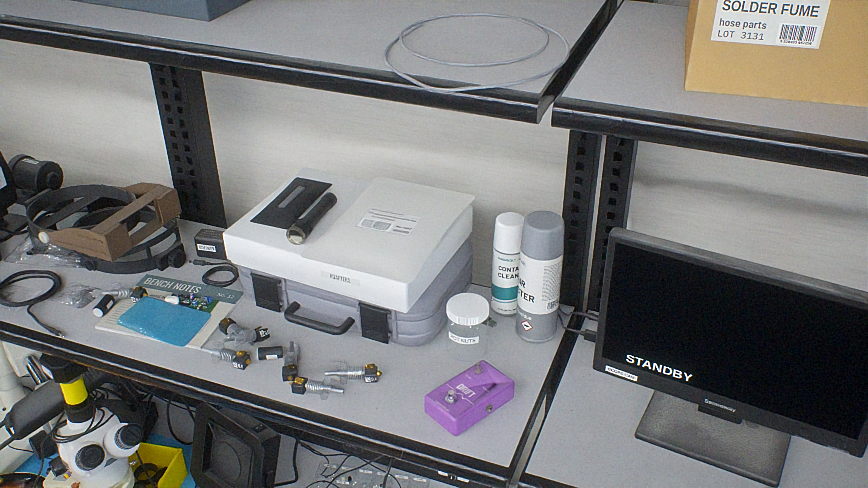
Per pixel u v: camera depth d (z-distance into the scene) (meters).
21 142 1.926
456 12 1.084
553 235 1.233
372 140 1.568
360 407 1.219
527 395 1.238
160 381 1.279
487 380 1.215
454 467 1.134
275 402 1.228
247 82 1.605
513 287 1.362
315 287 1.325
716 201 1.381
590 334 1.209
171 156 1.584
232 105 1.647
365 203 1.335
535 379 1.266
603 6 1.104
